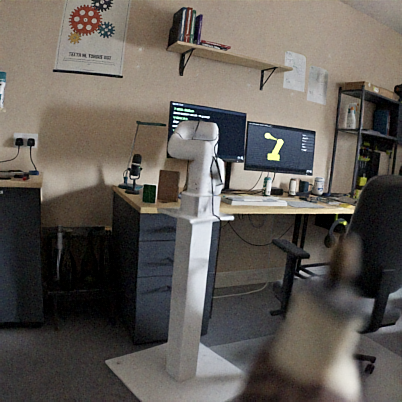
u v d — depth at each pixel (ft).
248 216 8.734
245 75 8.018
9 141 6.172
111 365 4.982
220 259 8.617
